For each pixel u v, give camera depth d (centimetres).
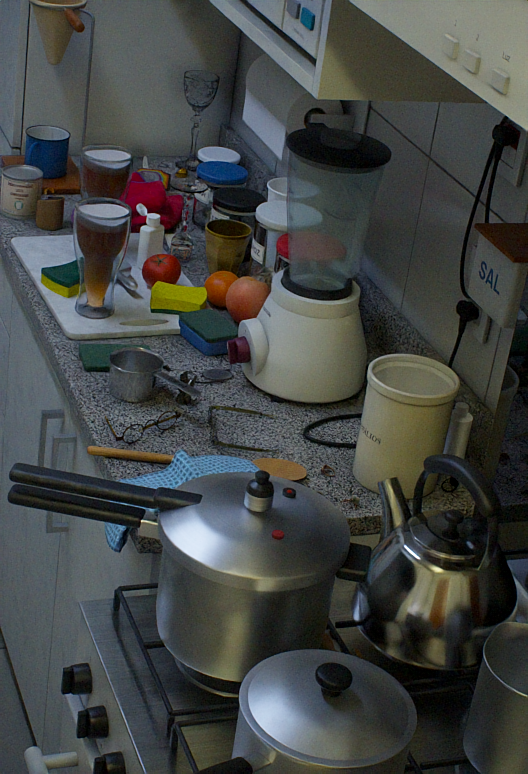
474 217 224.2
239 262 267.1
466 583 178.4
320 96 173.6
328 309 225.6
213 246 264.8
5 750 283.8
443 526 182.6
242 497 175.6
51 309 246.6
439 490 213.5
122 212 240.1
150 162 314.7
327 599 174.4
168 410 223.5
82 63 304.5
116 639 183.6
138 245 273.0
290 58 180.7
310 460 216.1
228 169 285.6
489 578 179.9
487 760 163.9
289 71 181.1
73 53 302.9
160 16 305.2
